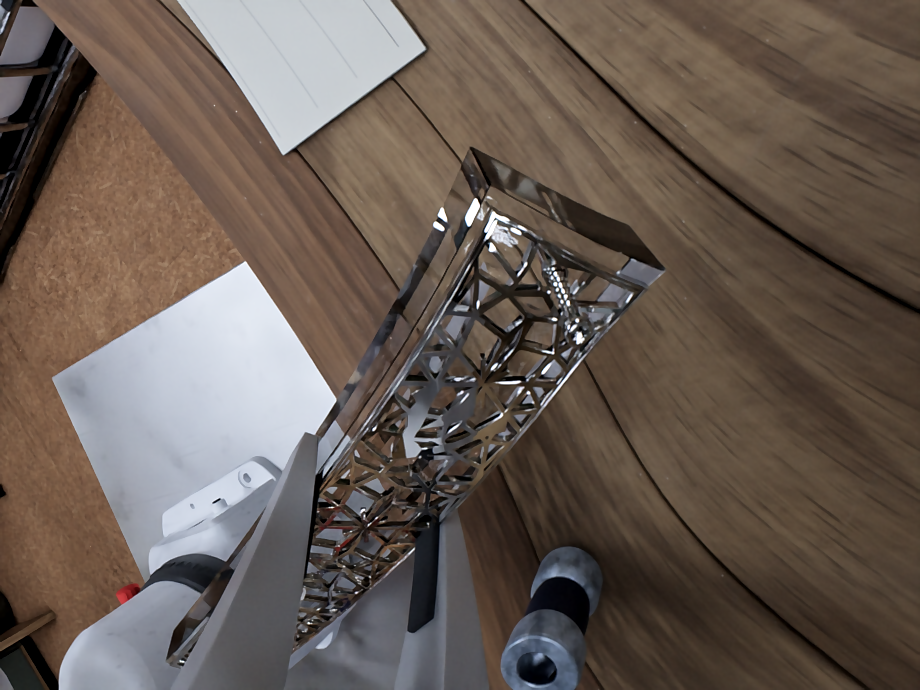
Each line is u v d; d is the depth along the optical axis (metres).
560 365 0.077
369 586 0.135
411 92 0.171
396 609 0.454
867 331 0.111
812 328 0.114
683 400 0.131
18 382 2.116
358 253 0.211
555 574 0.160
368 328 0.218
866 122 0.105
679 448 0.135
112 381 0.648
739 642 0.138
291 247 0.233
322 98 0.197
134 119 1.386
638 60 0.119
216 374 0.539
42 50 1.310
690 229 0.121
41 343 1.948
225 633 0.092
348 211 0.209
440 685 0.087
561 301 0.064
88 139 1.518
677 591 0.144
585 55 0.125
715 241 0.119
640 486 0.144
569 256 0.065
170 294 1.489
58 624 2.463
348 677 0.512
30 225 1.805
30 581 2.522
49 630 2.543
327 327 0.232
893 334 0.109
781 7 0.107
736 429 0.126
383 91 0.179
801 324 0.115
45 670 2.657
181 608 0.414
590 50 0.124
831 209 0.109
